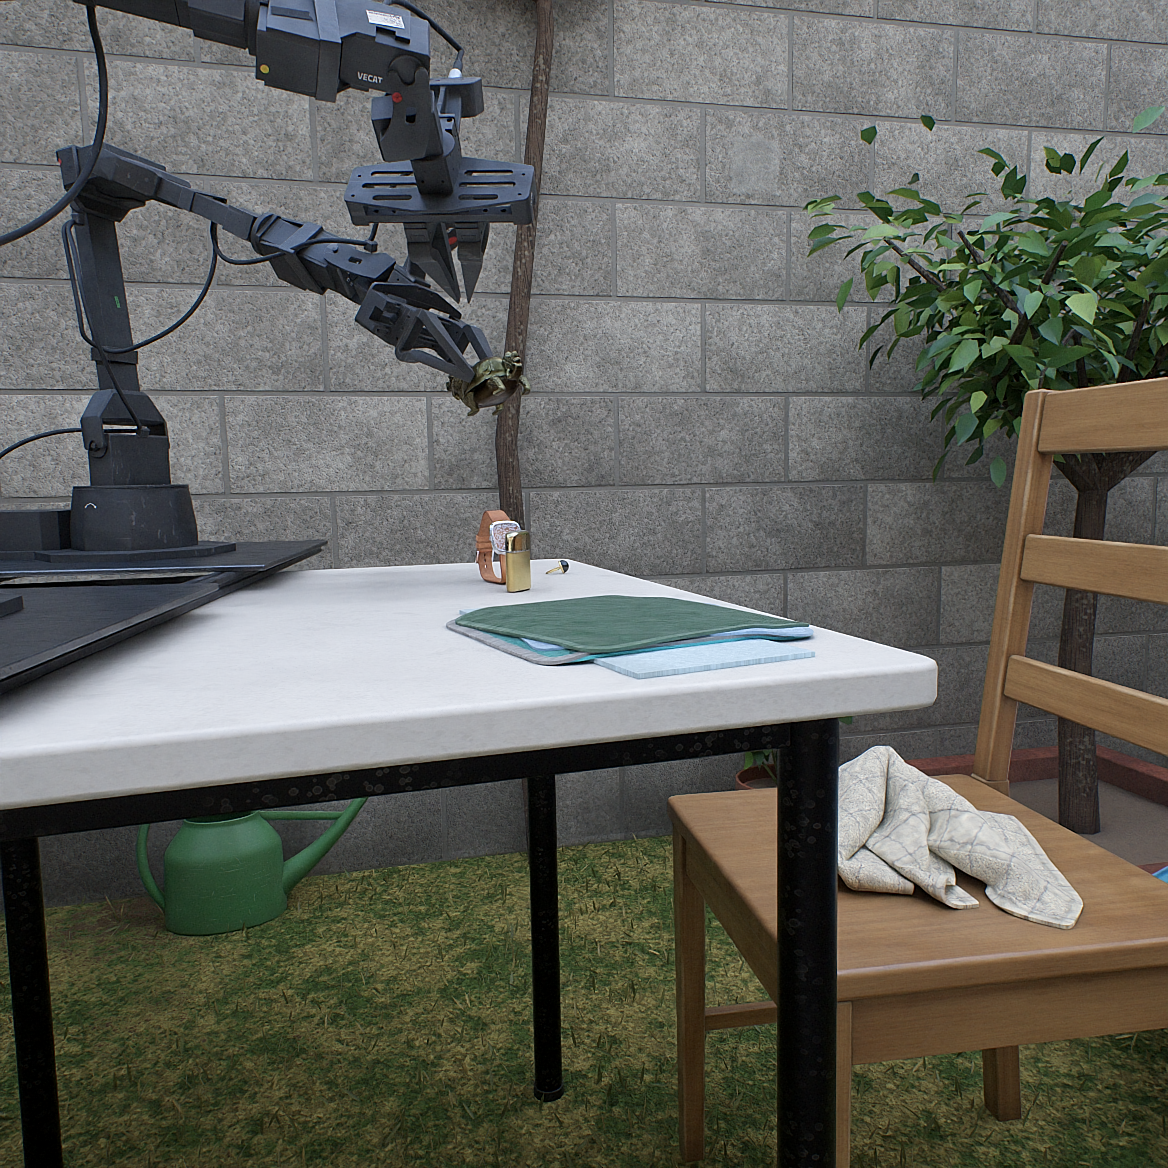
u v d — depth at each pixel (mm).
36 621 614
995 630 1190
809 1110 623
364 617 788
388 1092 1321
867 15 2122
